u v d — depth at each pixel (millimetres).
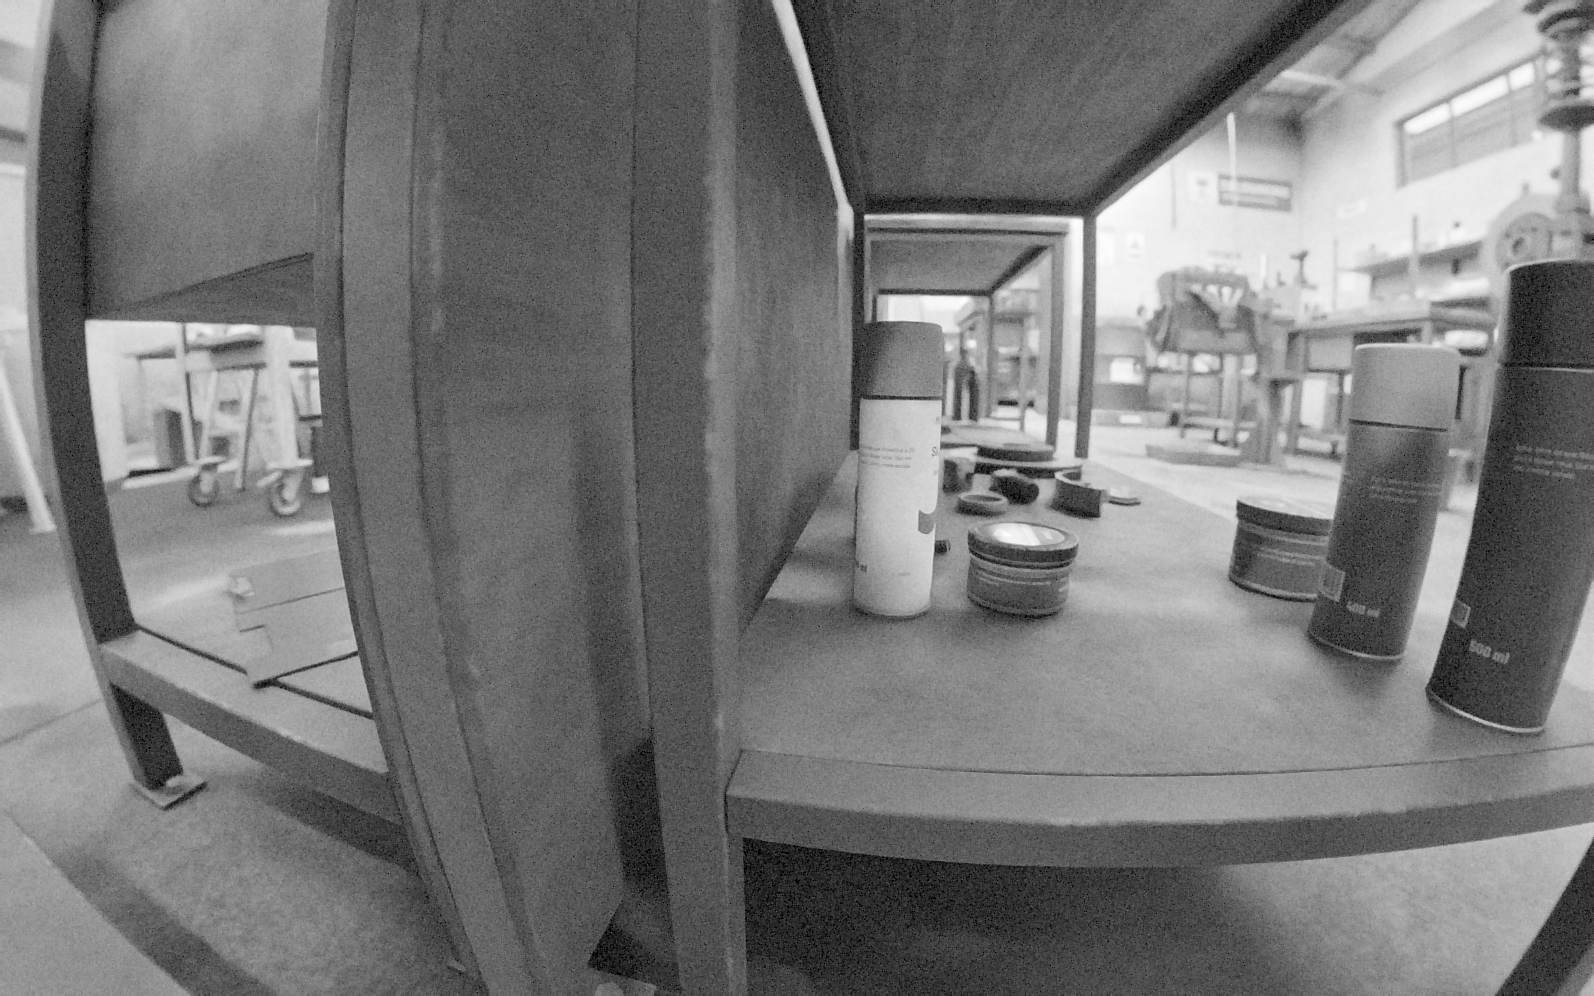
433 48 124
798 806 204
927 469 362
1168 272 2550
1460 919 244
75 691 502
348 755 275
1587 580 152
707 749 207
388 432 147
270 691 326
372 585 160
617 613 252
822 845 206
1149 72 559
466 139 138
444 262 138
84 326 331
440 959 298
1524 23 2037
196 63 265
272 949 274
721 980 235
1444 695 206
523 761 179
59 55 263
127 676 338
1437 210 3181
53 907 127
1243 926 298
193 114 272
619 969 309
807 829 205
